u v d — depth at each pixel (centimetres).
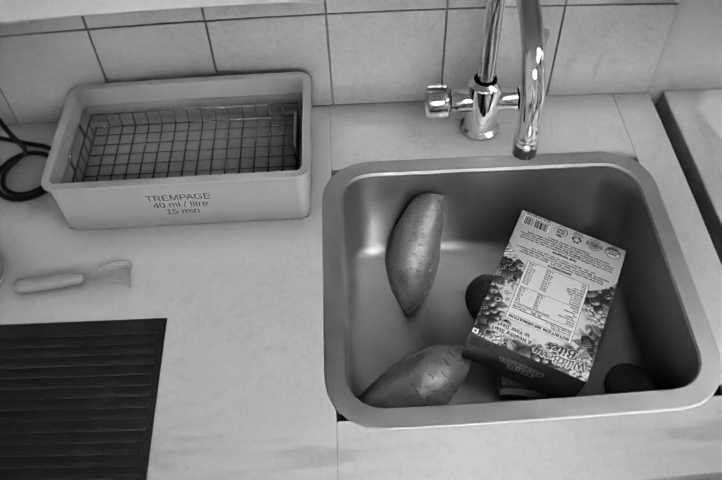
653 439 68.4
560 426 69.6
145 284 81.2
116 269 82.6
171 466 68.1
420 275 91.6
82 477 67.0
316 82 95.3
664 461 67.0
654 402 70.6
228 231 85.6
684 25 91.0
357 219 96.6
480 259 101.6
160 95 91.1
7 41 87.1
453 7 86.7
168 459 68.5
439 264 101.3
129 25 86.9
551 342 80.0
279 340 76.4
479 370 91.0
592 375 90.1
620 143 93.1
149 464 68.2
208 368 74.5
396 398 82.2
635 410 70.2
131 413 71.3
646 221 86.6
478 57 93.0
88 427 70.1
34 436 69.9
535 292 83.8
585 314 82.4
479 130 92.9
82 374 73.8
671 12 88.1
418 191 93.5
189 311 78.9
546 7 87.1
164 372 74.3
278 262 82.7
